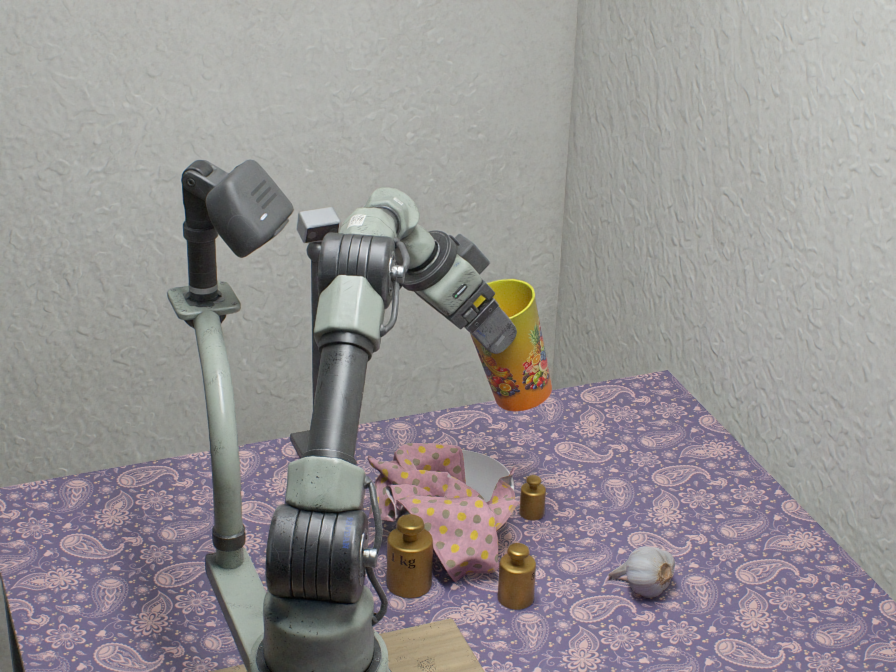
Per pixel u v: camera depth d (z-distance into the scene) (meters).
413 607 1.766
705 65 2.072
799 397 1.992
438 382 2.592
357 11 2.251
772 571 1.840
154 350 2.374
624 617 1.762
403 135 2.366
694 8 2.075
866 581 1.829
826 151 1.857
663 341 2.295
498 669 1.683
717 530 1.905
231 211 1.543
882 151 1.761
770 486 1.988
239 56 2.216
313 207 2.365
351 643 1.363
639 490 1.972
